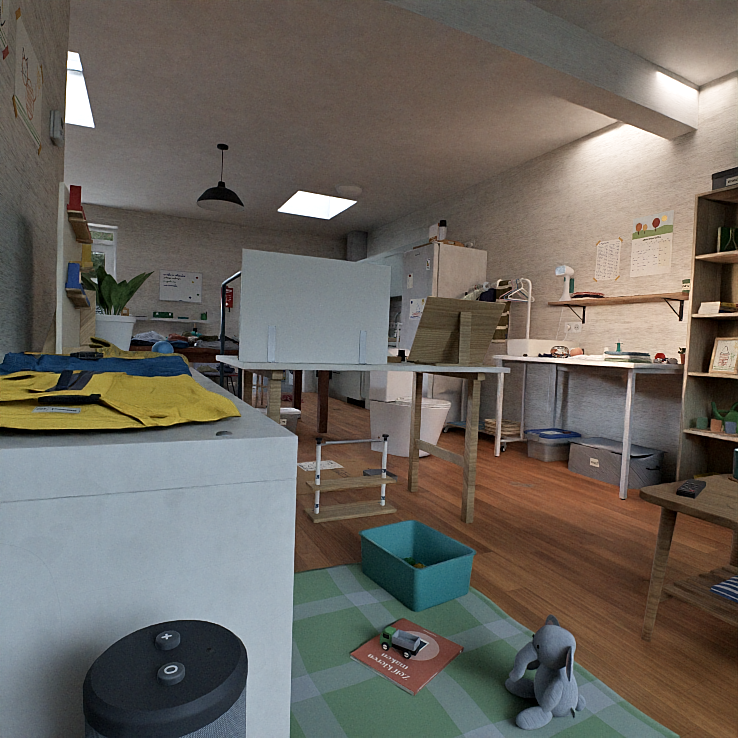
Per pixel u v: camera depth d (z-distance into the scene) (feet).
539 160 13.925
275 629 1.375
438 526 7.363
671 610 5.104
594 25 8.157
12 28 3.126
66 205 3.353
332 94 10.962
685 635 4.639
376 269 6.582
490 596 5.311
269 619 1.365
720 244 9.004
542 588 5.528
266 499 1.340
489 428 13.857
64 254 3.331
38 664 1.117
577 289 12.662
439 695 3.727
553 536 7.117
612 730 3.403
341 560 6.070
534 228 14.089
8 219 3.245
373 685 3.814
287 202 21.375
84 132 13.426
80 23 8.592
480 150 13.768
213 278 23.627
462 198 17.302
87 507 1.145
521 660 3.527
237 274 8.308
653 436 10.692
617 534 7.269
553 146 13.242
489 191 15.950
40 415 1.235
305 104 11.480
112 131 13.324
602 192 11.978
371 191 17.957
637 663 4.196
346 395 21.744
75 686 1.155
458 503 8.495
